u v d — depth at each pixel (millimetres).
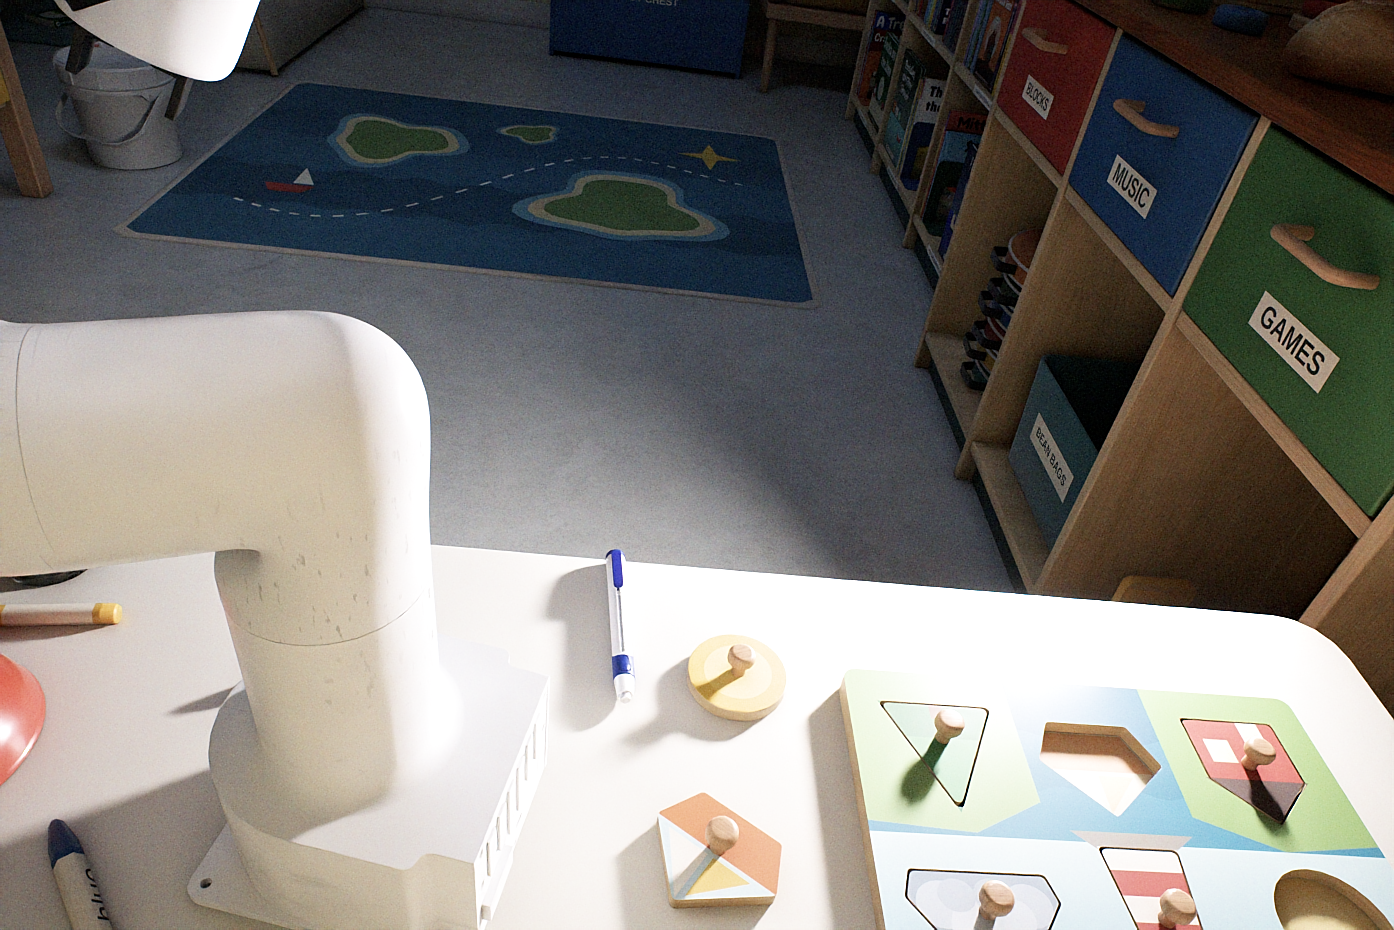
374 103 2896
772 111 3376
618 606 593
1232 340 931
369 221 2217
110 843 440
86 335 278
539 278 2093
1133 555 1271
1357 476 755
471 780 409
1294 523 1237
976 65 2101
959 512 1610
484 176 2530
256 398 280
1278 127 898
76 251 1942
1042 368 1470
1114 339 1506
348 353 297
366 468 300
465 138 2746
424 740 407
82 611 533
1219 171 976
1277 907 486
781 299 2160
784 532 1508
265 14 3007
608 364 1846
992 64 2000
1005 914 440
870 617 627
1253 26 1129
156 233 2040
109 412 266
